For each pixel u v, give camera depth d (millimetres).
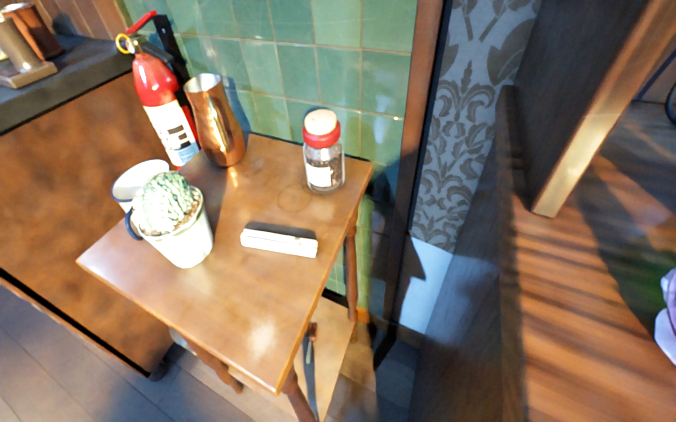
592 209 238
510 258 220
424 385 673
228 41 598
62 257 668
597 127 182
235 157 600
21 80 554
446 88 461
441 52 434
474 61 420
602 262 204
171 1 604
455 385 369
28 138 572
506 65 403
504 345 196
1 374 1097
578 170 202
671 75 319
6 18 556
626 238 216
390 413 915
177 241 385
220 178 580
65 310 695
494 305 279
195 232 402
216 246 457
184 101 686
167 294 404
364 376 993
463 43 413
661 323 171
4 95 538
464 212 586
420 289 828
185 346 896
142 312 903
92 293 747
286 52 550
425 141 535
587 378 157
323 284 406
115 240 484
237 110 715
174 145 719
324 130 447
